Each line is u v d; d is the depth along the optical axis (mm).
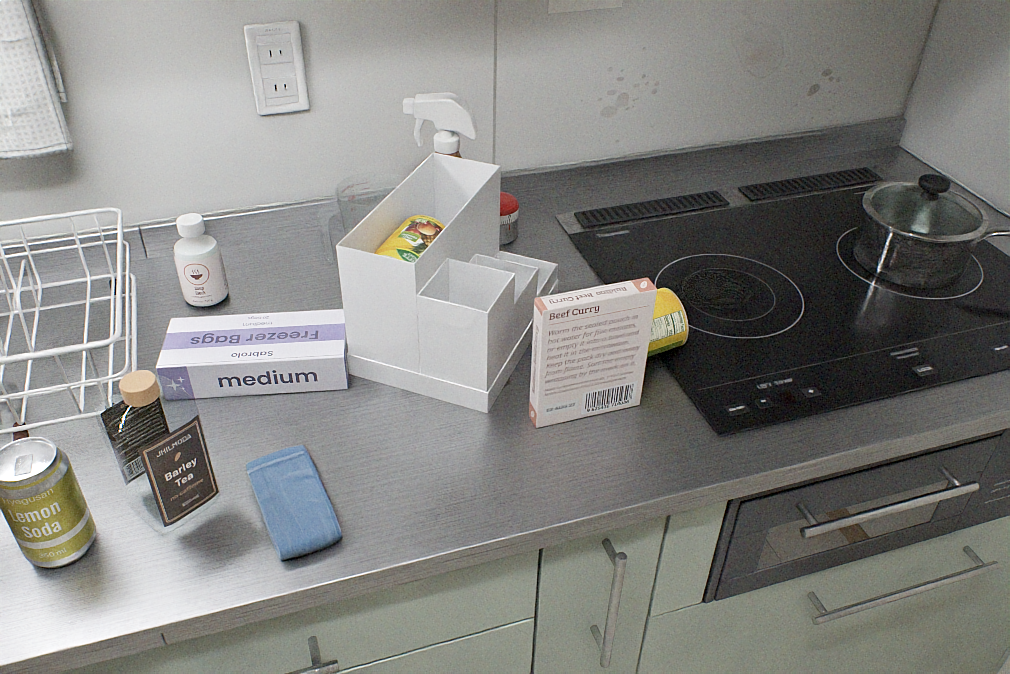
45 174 1154
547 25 1250
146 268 1235
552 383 956
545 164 1387
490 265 1094
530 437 980
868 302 1188
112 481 919
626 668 1141
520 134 1341
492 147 1339
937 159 1504
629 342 956
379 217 1029
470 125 1134
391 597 895
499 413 1010
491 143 1335
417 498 907
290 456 921
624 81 1344
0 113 1036
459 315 941
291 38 1143
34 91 1033
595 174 1413
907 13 1434
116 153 1167
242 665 885
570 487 922
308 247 1285
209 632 811
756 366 1077
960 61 1420
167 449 812
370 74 1212
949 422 1009
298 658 907
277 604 818
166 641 800
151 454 801
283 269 1238
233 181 1241
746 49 1378
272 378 1015
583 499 909
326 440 971
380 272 948
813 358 1091
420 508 896
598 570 985
